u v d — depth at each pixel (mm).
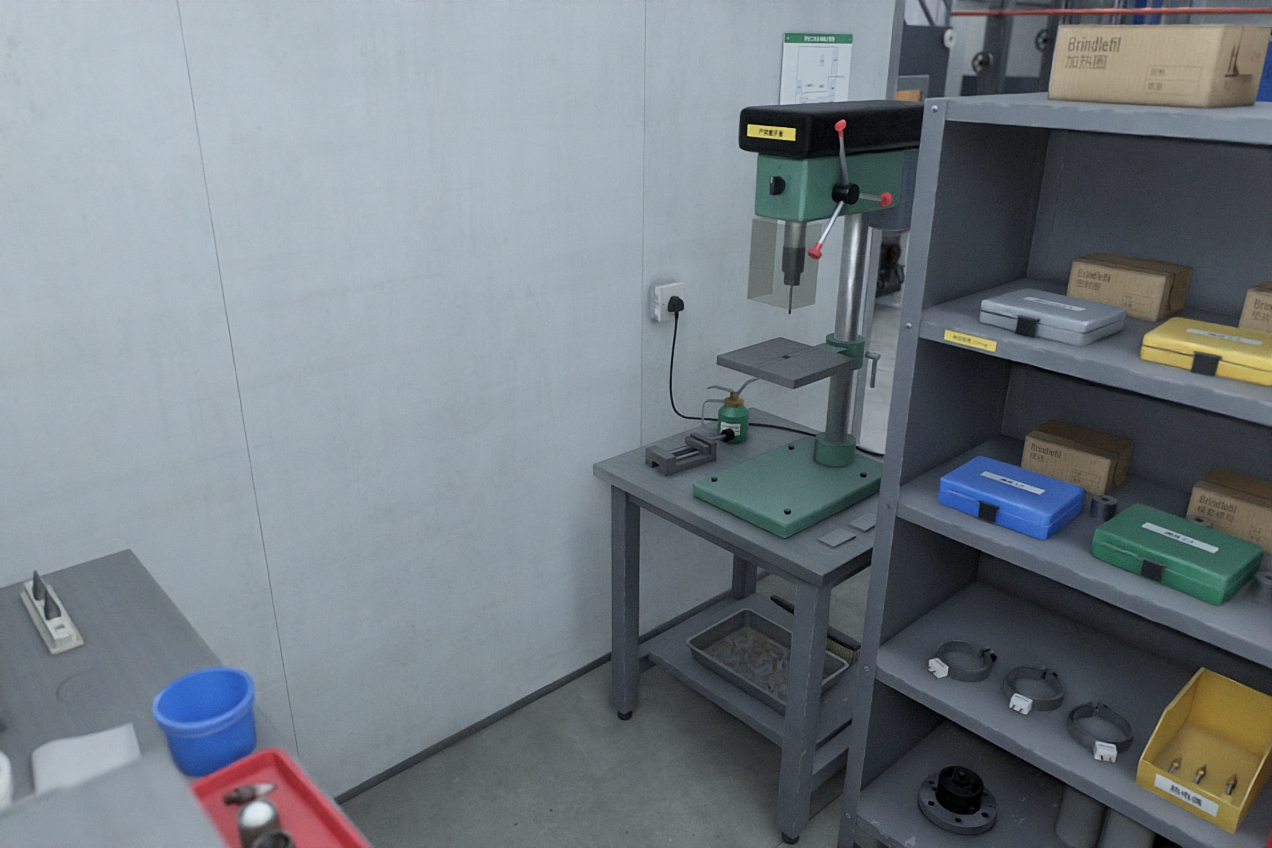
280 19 1582
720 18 2255
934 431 1793
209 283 1627
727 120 2369
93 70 1420
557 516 2363
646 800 2174
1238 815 1420
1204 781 1544
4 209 1394
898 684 1807
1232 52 1294
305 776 1033
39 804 630
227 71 1549
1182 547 1448
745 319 2642
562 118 2029
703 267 2464
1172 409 1729
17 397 1477
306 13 1607
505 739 2361
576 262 2170
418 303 1919
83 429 1556
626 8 2059
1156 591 1423
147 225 1534
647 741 2358
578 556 2457
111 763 1076
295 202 1689
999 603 2044
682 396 2554
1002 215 1733
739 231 2520
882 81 2757
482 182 1940
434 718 2276
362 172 1758
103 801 633
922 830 1939
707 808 2152
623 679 2365
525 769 2264
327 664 2021
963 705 1727
